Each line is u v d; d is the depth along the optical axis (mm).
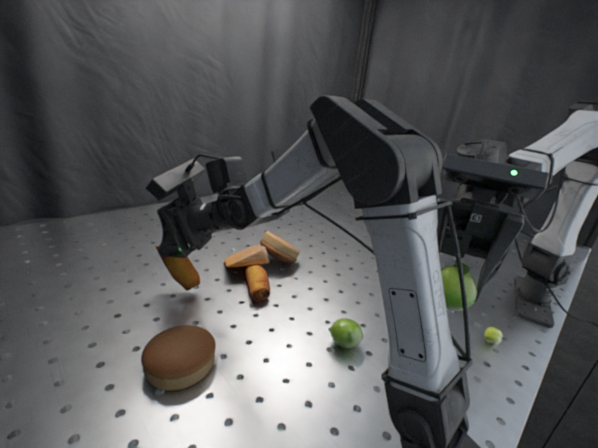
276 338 561
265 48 1186
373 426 429
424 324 298
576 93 1014
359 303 689
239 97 1184
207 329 564
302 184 382
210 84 1082
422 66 1362
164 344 463
